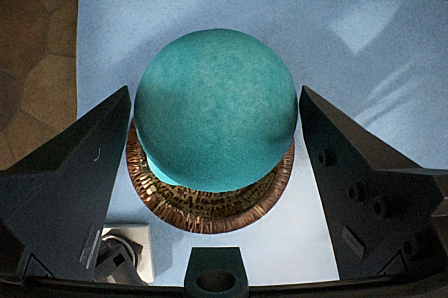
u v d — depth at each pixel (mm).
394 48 442
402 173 65
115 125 109
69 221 82
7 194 56
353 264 90
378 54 441
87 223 93
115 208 430
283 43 433
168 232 434
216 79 99
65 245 80
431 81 447
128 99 123
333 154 98
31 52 1156
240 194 425
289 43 434
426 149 450
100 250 297
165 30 425
